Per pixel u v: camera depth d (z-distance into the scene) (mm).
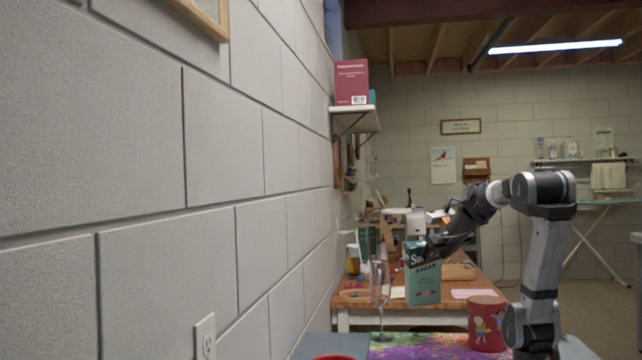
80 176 440
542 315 920
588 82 5539
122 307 500
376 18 3083
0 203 350
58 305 406
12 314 357
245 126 940
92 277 452
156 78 590
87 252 446
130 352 511
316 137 1809
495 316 1219
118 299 493
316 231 1732
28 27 383
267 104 1113
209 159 750
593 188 5340
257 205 1002
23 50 377
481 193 1079
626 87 5479
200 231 706
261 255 1018
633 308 4325
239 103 908
